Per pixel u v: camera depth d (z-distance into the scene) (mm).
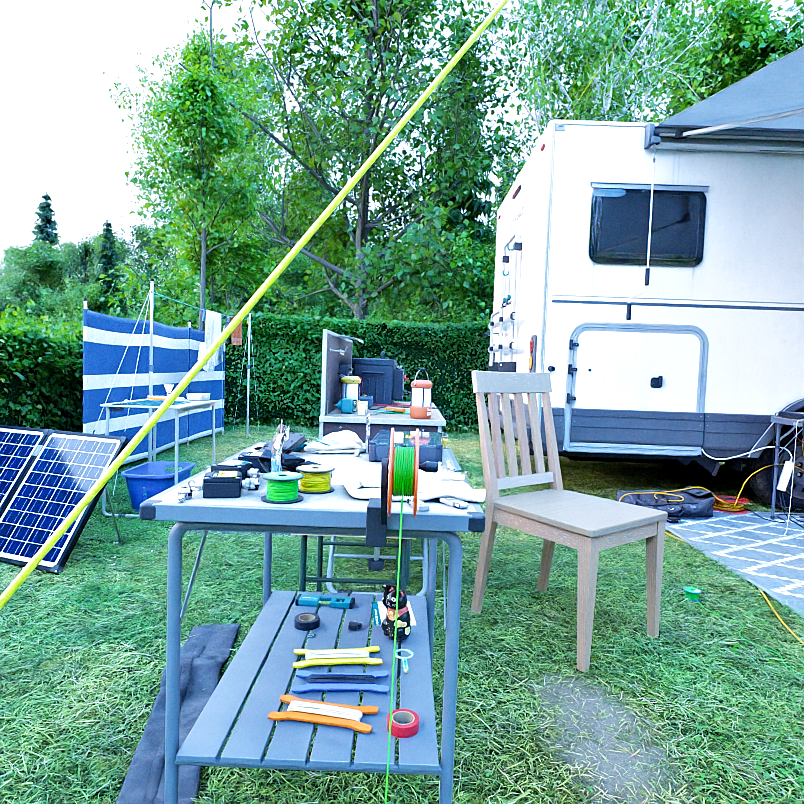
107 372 4500
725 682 1843
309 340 8033
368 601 1623
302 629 1433
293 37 12192
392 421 2276
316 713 1078
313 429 8053
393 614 1397
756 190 4029
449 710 972
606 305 4079
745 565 2982
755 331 4082
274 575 2584
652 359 4088
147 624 2083
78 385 4777
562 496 2306
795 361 4091
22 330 4105
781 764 1442
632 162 4024
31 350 4131
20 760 1357
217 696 1141
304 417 8077
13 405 4040
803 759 1475
